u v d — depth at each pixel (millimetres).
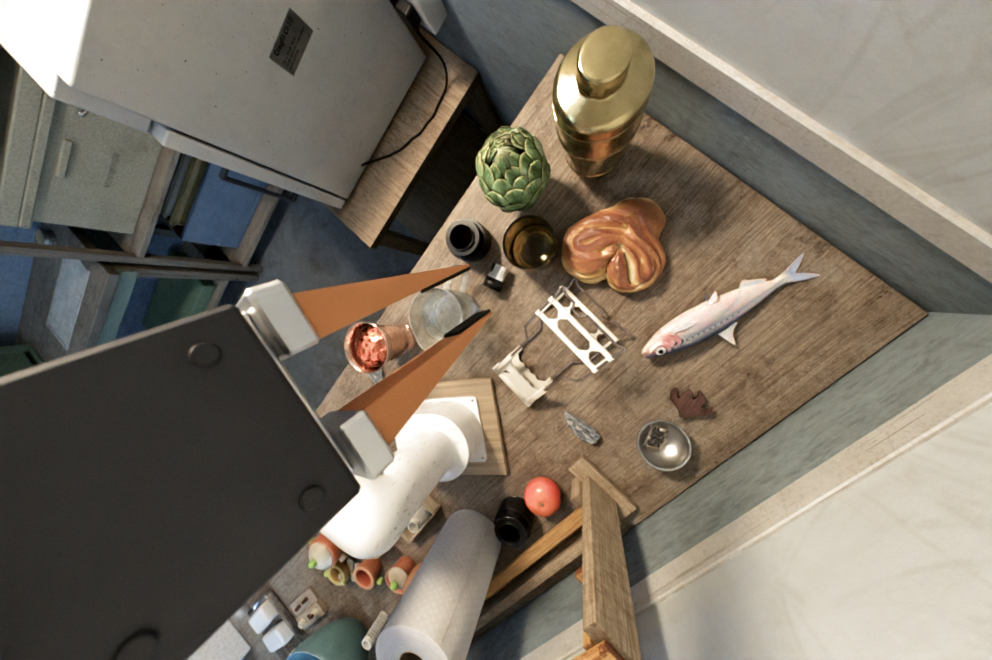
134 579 62
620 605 325
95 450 62
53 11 405
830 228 386
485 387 558
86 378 63
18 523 54
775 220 414
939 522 248
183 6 444
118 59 433
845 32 220
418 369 137
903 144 253
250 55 534
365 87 724
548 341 527
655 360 480
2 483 54
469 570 495
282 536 81
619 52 258
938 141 234
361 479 352
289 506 83
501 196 400
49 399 59
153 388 69
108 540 61
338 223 1663
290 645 848
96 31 405
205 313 79
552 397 537
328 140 745
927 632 215
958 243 282
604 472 527
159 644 63
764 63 276
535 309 526
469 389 568
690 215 442
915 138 243
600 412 516
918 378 340
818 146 299
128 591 62
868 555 267
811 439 388
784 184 378
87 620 58
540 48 502
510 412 565
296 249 1772
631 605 336
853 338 405
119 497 63
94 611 58
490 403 559
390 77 754
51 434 58
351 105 729
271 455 83
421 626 401
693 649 322
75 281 1320
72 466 60
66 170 1048
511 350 549
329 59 629
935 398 308
